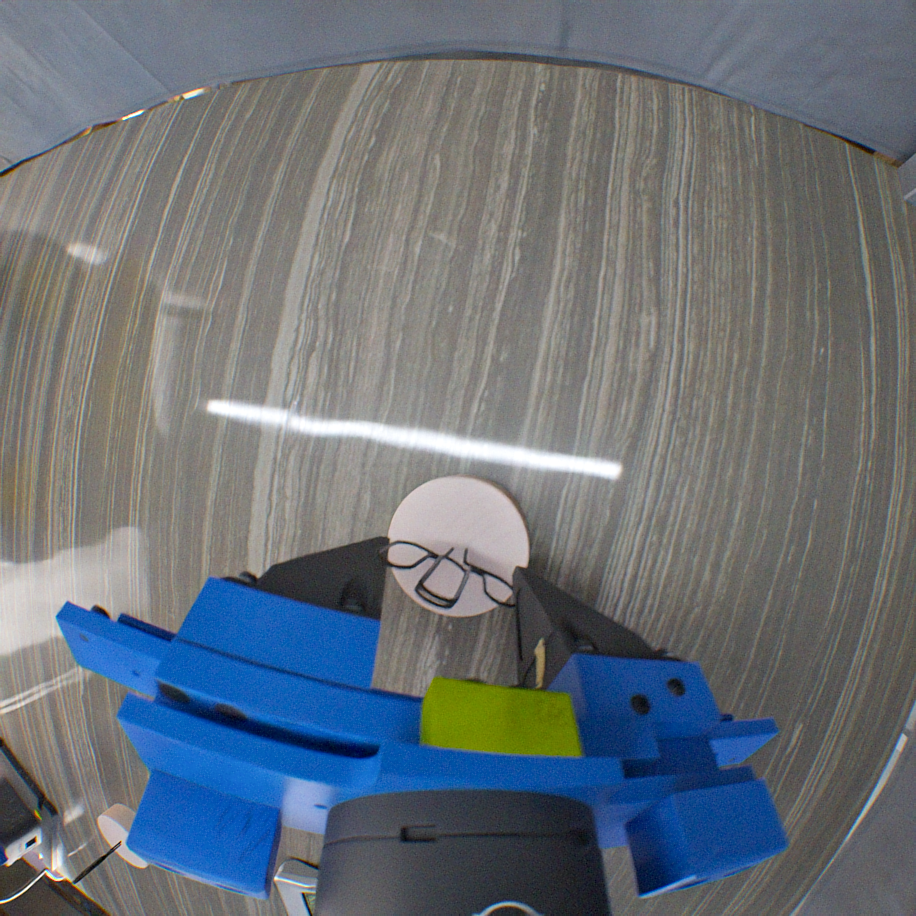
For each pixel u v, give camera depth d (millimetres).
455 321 211
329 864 57
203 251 234
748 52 151
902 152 162
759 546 190
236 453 227
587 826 64
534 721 75
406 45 209
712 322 194
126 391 241
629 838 76
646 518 198
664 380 198
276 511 223
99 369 246
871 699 174
